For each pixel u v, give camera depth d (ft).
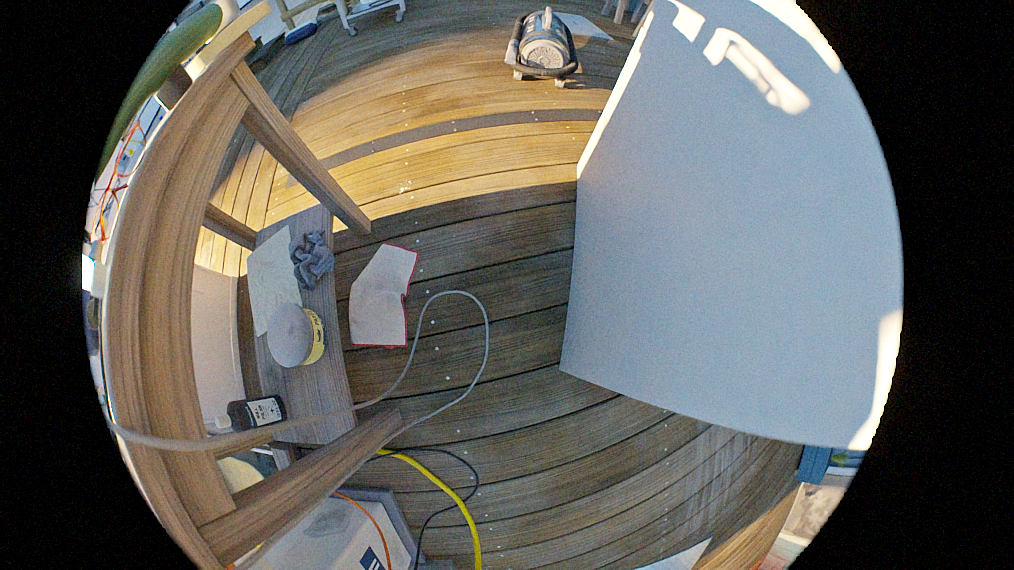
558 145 2.506
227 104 0.427
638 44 0.920
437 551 1.475
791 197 0.256
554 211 2.303
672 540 1.394
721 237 0.529
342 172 2.385
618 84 1.317
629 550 1.426
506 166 2.409
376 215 2.255
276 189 2.348
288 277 1.541
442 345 1.999
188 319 0.344
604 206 1.565
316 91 2.844
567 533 1.579
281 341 1.233
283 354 1.214
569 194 2.353
